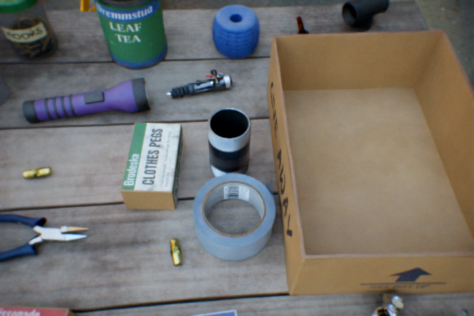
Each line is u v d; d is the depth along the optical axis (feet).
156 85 2.496
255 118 2.391
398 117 2.384
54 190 2.082
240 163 2.031
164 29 2.534
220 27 2.482
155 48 2.502
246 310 1.781
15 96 2.414
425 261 1.548
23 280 1.836
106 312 1.766
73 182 2.110
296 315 1.776
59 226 1.976
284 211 1.851
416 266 1.580
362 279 1.673
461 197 2.059
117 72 2.546
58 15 2.816
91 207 2.034
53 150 2.215
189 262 1.891
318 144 2.265
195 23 2.821
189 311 1.774
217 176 2.130
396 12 2.926
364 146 2.264
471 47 6.706
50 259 1.888
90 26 2.769
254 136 2.301
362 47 2.254
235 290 1.826
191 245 1.936
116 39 2.400
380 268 1.587
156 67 2.580
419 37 2.225
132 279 1.844
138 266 1.876
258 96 2.469
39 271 1.858
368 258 1.520
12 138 2.251
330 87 2.481
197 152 2.231
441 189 2.126
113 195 2.074
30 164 2.163
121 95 2.247
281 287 1.839
